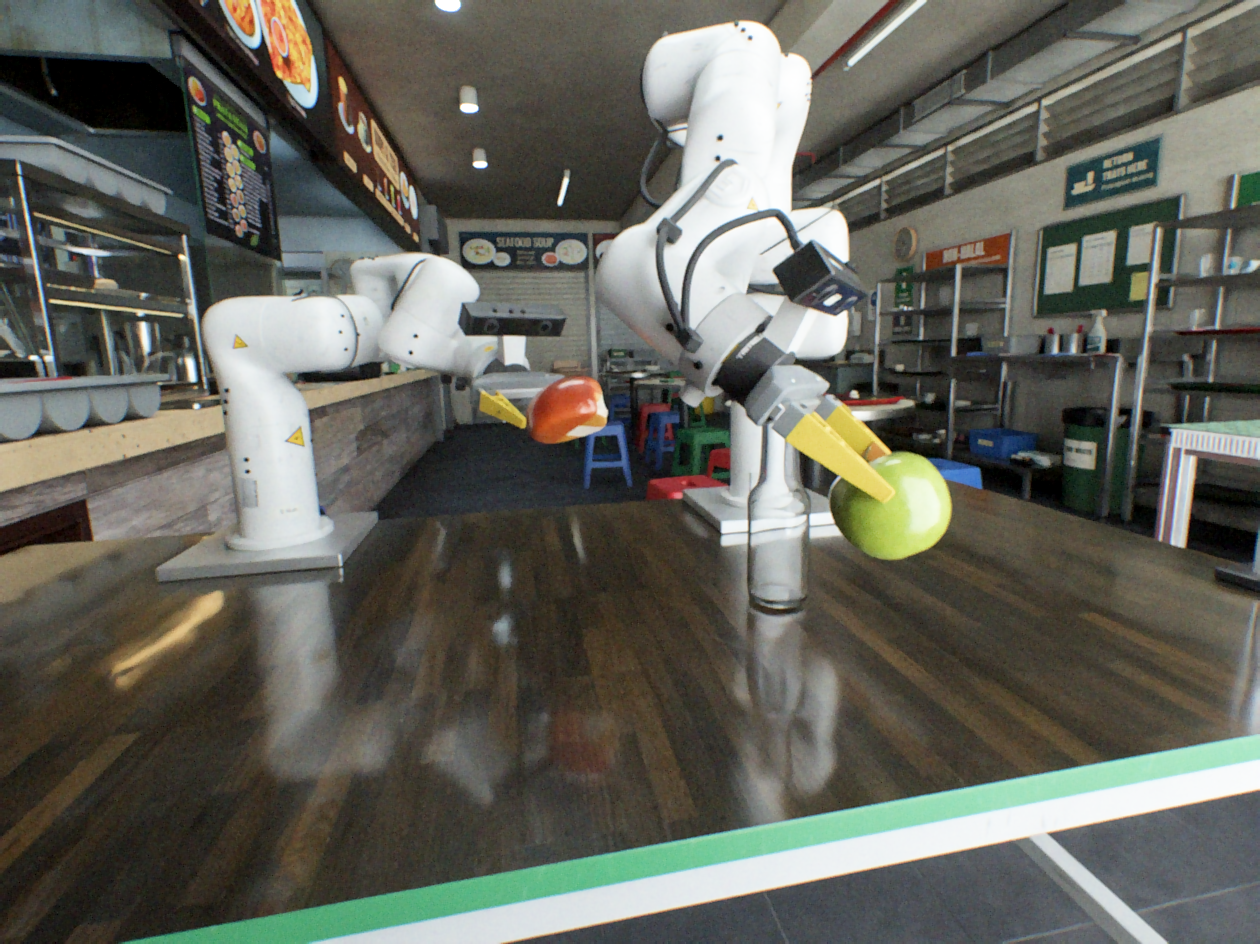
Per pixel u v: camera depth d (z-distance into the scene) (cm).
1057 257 392.8
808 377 43.4
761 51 57.6
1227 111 297.4
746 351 41.5
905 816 33.6
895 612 56.7
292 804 34.3
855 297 42.7
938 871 111.2
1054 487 397.4
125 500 148.4
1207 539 288.3
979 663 47.3
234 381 72.6
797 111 71.3
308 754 38.6
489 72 395.9
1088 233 370.9
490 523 90.1
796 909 104.4
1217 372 308.0
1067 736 38.4
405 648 52.2
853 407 222.5
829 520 84.8
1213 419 310.9
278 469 75.4
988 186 448.0
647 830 31.7
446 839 31.5
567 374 858.2
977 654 48.7
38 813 34.1
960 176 484.3
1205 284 284.9
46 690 47.0
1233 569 61.8
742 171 46.0
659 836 31.3
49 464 107.4
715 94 54.2
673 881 32.5
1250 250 291.3
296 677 47.9
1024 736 38.5
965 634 52.1
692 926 101.9
